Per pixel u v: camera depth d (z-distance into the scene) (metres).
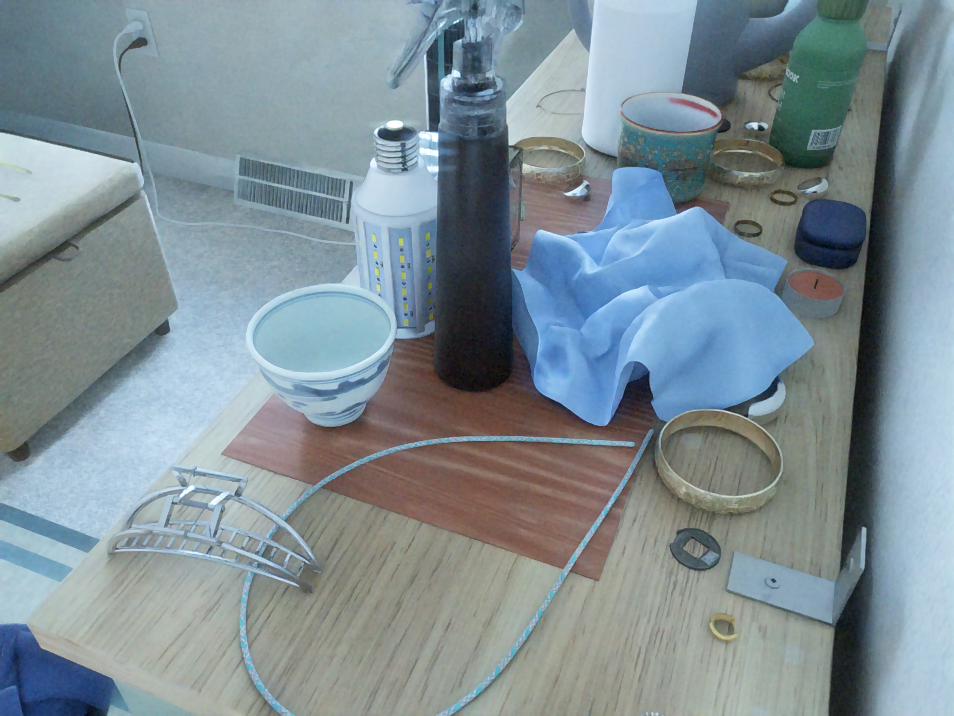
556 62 0.914
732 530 0.427
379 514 0.433
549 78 0.880
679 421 0.477
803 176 0.716
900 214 0.647
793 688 0.362
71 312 1.514
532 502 0.439
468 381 0.496
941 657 0.294
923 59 0.768
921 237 0.536
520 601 0.394
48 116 2.424
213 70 2.093
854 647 0.422
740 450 0.469
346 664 0.369
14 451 1.510
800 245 0.612
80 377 1.575
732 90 0.819
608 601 0.394
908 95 0.801
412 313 0.530
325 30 1.901
